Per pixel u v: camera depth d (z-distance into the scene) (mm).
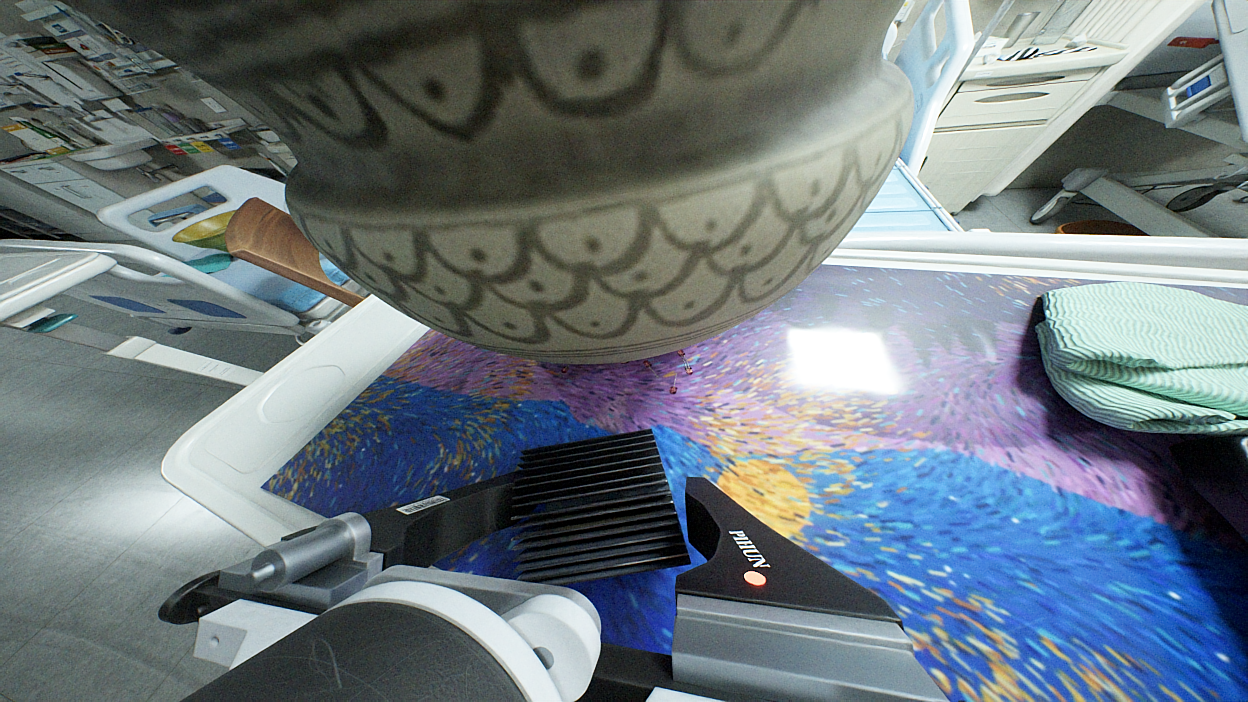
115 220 1071
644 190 50
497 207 52
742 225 56
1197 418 123
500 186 53
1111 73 1081
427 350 253
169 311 992
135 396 1562
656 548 111
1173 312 174
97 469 1283
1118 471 139
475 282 62
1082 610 113
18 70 2058
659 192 51
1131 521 127
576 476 142
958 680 106
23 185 2680
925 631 114
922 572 125
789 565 69
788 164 53
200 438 227
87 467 1297
